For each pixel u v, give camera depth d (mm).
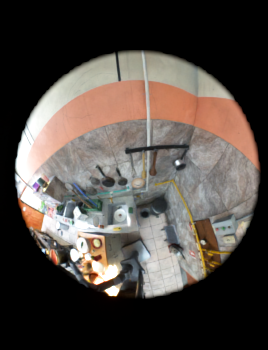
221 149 209
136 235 1211
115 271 304
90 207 895
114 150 502
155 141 502
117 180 764
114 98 227
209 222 293
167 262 594
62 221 623
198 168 480
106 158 540
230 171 164
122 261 412
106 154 512
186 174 678
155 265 590
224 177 216
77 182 680
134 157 591
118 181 751
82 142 375
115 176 731
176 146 499
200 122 301
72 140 329
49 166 364
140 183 850
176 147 507
